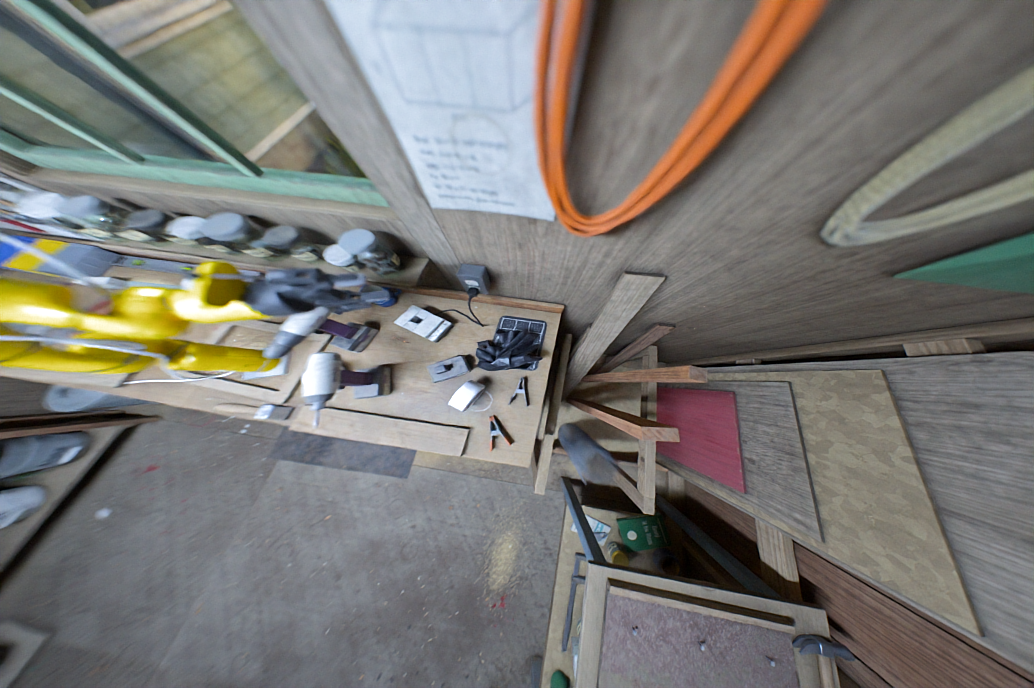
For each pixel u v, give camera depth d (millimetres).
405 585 1162
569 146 267
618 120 235
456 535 1242
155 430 1443
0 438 1023
